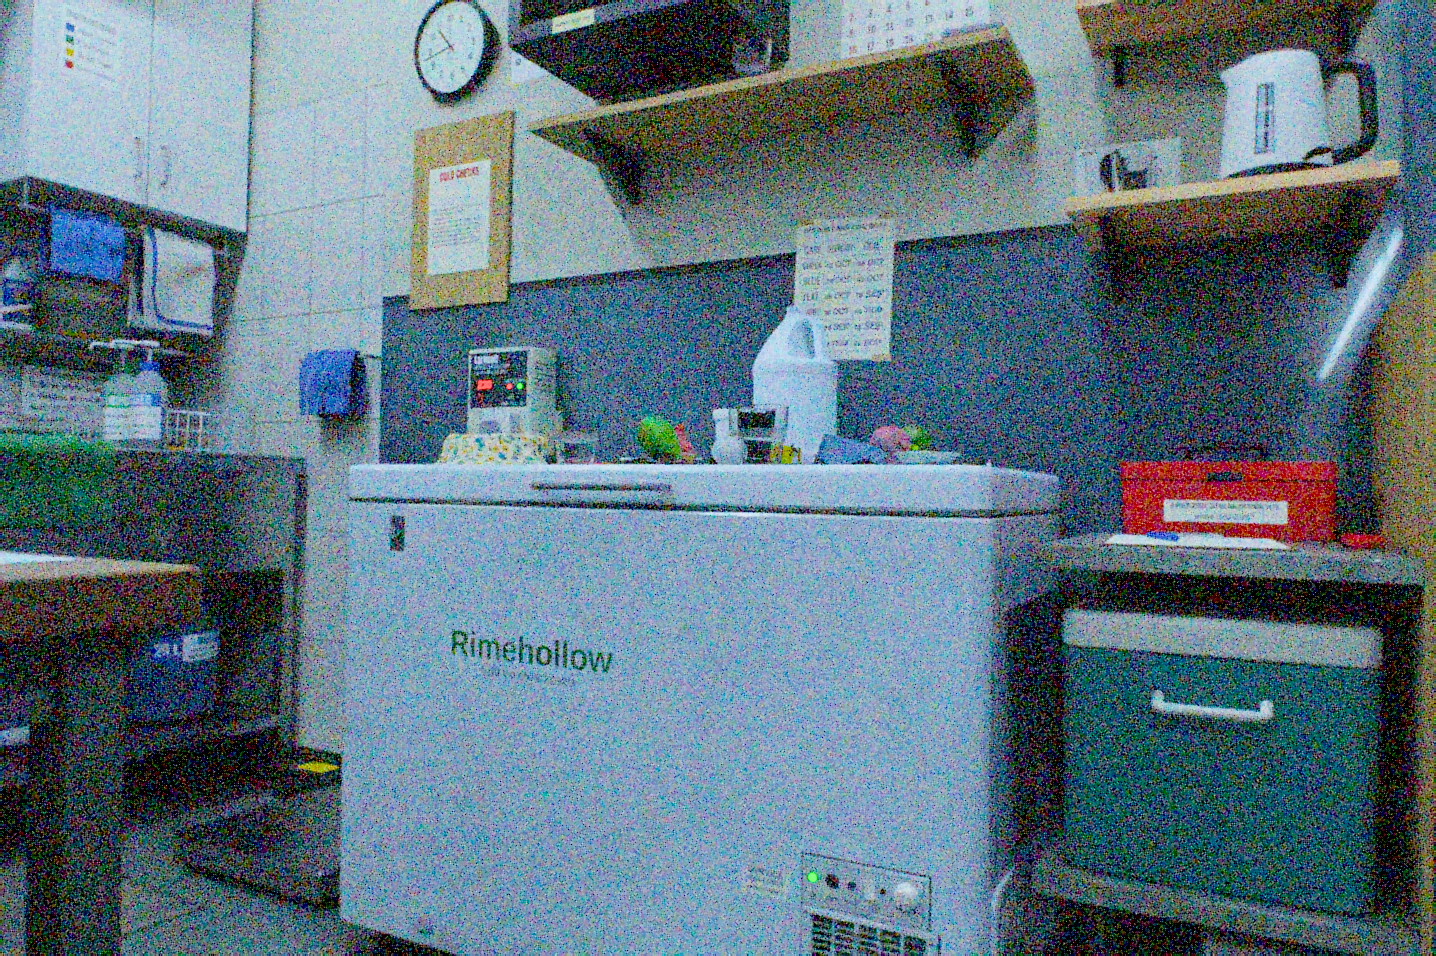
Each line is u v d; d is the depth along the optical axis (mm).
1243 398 1711
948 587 1270
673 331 2248
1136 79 1802
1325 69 1525
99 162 2539
